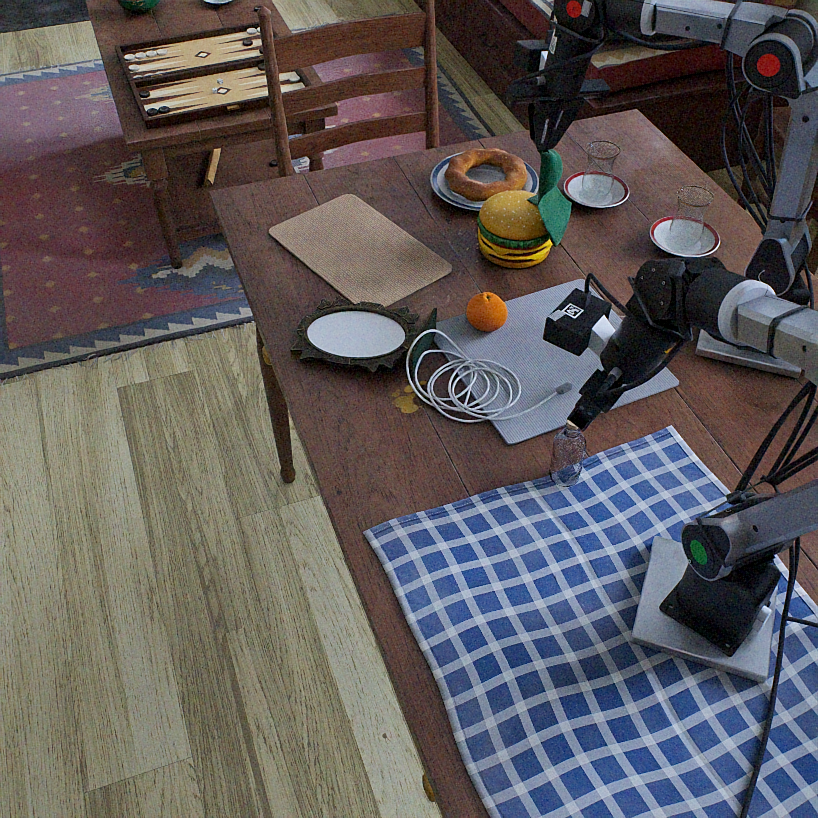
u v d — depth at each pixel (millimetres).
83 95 3371
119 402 2307
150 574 1958
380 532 1113
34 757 1686
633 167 1675
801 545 1103
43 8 3885
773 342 769
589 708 960
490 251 1460
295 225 1542
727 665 978
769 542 853
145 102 2435
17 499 2096
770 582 950
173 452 2194
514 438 1214
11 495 2104
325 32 1875
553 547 1099
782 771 915
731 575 940
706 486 1163
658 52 2708
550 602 1047
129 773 1666
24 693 1772
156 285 2615
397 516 1132
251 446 2207
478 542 1104
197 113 2376
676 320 883
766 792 901
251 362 2408
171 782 1655
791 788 903
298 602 1912
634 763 920
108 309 2545
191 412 2284
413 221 1558
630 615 1036
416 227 1547
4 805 1627
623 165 1679
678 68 2755
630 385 922
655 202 1598
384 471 1181
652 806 891
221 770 1670
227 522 2052
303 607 1903
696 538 925
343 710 1750
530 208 1442
